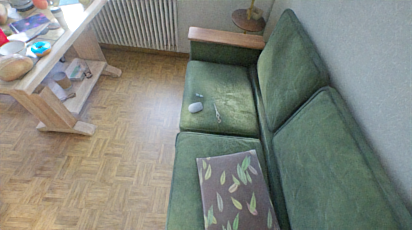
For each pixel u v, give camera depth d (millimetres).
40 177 1179
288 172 795
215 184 737
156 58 2018
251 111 1125
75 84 1438
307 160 693
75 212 1088
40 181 1165
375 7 639
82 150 1314
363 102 662
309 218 646
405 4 544
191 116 1055
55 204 1100
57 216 1066
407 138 517
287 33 972
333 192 569
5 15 1009
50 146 1305
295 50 874
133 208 1134
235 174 763
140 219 1104
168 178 1266
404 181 517
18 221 1032
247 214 680
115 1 1528
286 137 841
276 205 839
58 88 1396
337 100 625
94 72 1538
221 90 1219
